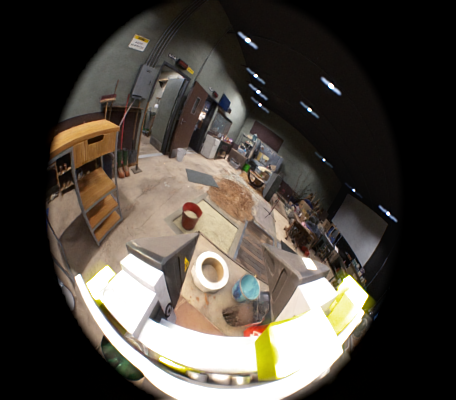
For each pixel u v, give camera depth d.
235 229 2.030
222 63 1.987
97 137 0.385
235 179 4.167
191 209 1.559
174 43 0.674
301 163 6.211
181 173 2.451
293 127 5.680
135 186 1.363
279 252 0.066
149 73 0.833
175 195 1.798
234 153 5.708
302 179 6.488
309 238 3.313
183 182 2.223
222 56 1.745
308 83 1.627
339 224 4.209
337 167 4.186
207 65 1.735
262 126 6.525
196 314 0.195
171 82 1.870
